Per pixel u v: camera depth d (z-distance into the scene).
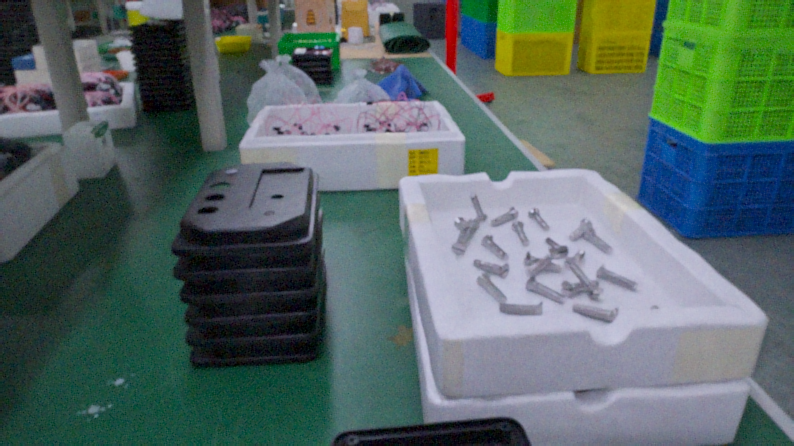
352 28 2.693
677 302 0.495
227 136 1.267
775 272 2.221
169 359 0.552
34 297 0.659
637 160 3.479
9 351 0.567
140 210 0.889
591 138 3.919
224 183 0.594
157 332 0.593
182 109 1.487
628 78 5.890
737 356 0.420
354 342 0.574
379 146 0.927
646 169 2.805
